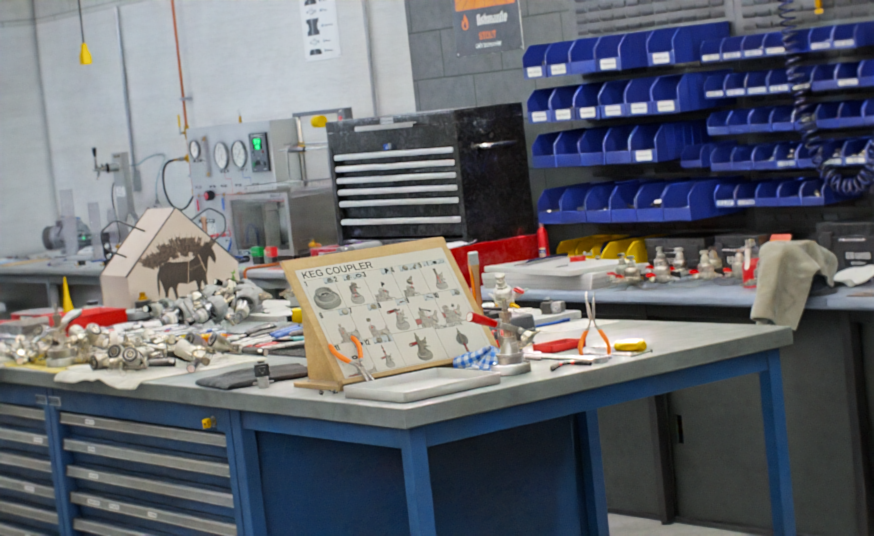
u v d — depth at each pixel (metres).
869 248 6.895
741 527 7.120
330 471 5.277
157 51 11.053
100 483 5.822
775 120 7.229
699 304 6.986
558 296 7.573
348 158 8.717
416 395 4.536
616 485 7.636
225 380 5.111
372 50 9.459
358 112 9.613
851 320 6.535
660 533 7.252
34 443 6.075
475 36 8.837
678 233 7.874
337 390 4.824
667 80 7.603
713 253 7.344
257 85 10.289
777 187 7.381
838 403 6.707
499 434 5.581
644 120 8.041
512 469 5.605
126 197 11.116
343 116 9.482
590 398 4.786
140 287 7.058
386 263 5.079
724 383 7.125
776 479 5.131
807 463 6.854
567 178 8.478
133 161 11.386
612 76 8.156
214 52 10.581
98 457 5.810
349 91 9.650
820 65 7.205
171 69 10.957
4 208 12.085
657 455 7.357
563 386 4.704
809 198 7.122
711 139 7.736
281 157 9.982
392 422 4.496
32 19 12.187
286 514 5.203
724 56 7.364
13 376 6.049
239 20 10.347
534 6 8.502
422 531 4.513
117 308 6.926
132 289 7.044
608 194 8.004
